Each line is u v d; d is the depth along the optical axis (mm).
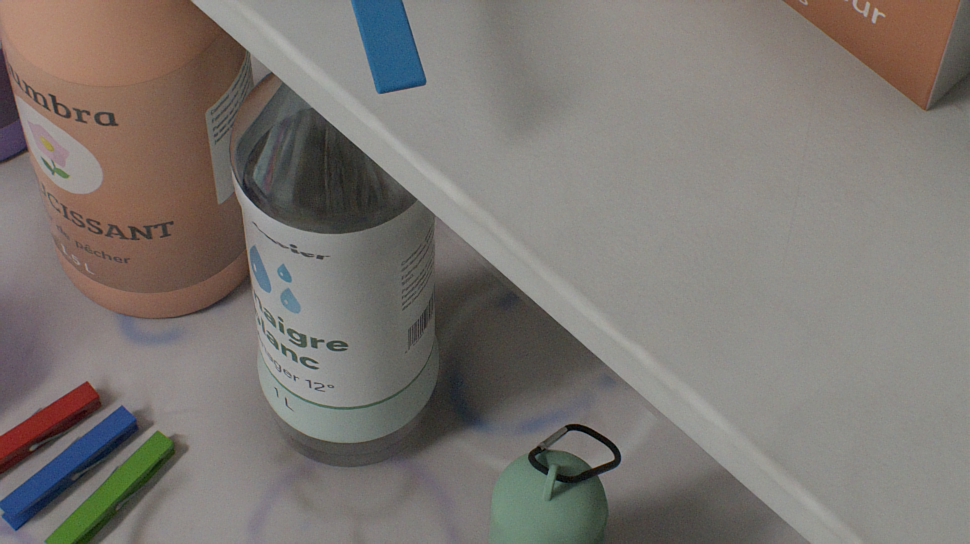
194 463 977
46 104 879
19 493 953
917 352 522
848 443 509
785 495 507
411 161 548
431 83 558
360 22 527
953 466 506
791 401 514
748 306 527
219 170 937
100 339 1008
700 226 538
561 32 568
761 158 549
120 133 884
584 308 527
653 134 552
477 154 548
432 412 994
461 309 1022
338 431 945
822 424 511
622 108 556
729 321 525
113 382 997
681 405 519
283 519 965
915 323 526
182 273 982
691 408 516
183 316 1016
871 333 524
